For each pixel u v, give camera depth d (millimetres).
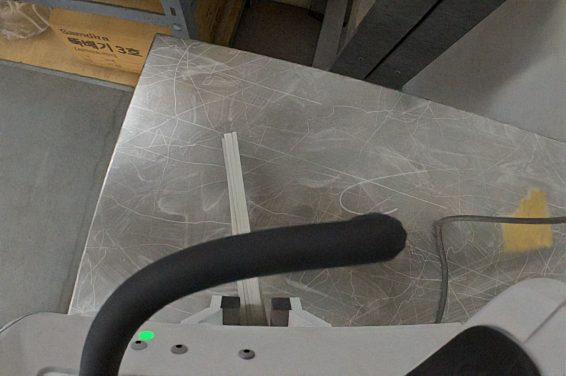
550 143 325
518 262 304
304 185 306
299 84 321
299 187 306
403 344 148
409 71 642
